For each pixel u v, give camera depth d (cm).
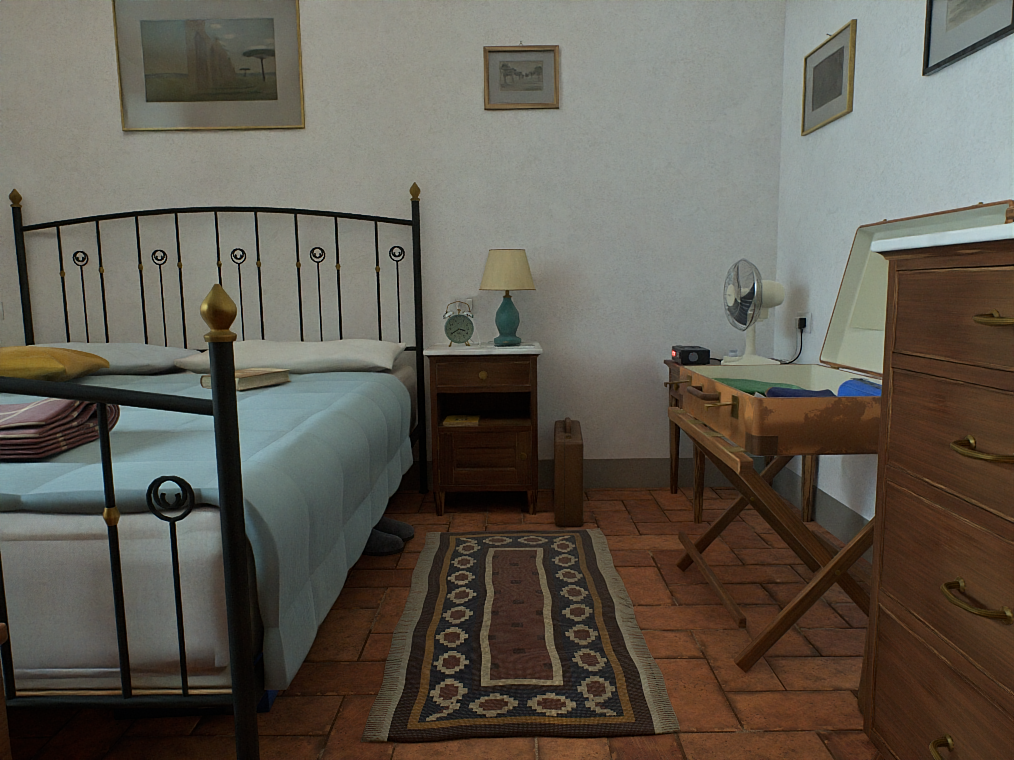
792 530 153.7
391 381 221.9
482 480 264.7
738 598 193.8
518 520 261.4
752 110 281.5
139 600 98.5
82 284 287.7
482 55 279.5
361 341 257.1
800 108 263.7
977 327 90.9
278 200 287.3
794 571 211.4
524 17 277.6
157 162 285.7
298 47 277.9
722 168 284.4
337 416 157.0
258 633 106.7
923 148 186.1
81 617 98.8
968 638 93.5
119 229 289.3
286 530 103.6
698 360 266.9
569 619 181.6
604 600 192.3
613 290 291.0
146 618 98.9
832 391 195.5
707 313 291.9
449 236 288.7
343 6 277.5
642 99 281.2
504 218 287.6
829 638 171.1
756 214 286.7
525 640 171.1
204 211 283.4
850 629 175.4
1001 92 156.5
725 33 277.8
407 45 279.2
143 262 291.0
